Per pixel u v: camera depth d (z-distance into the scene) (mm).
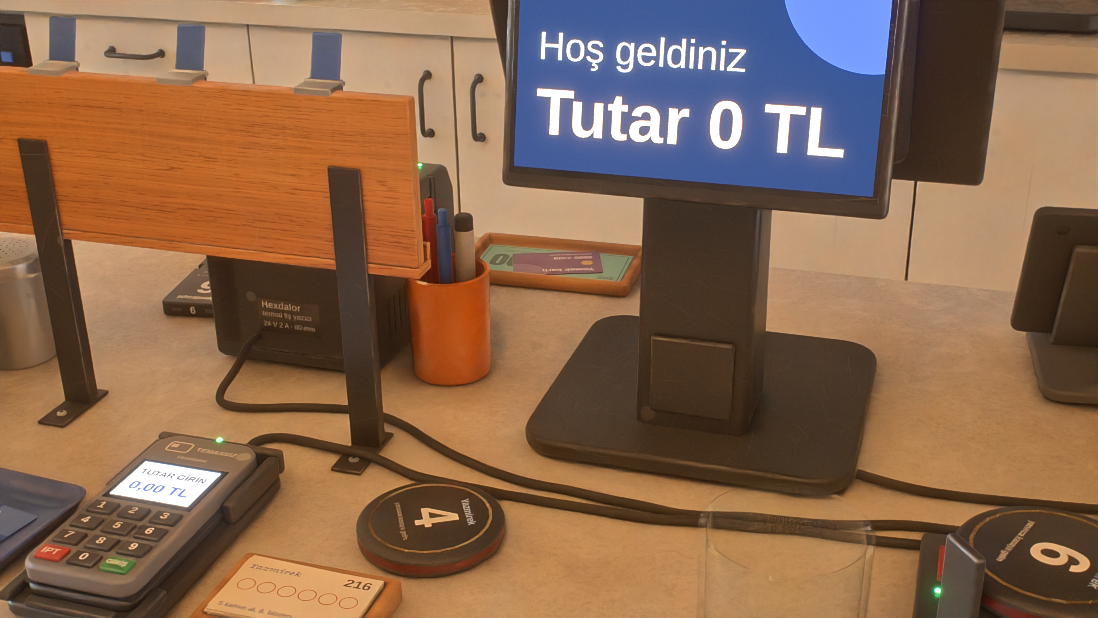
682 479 958
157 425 1041
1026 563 677
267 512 927
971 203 2248
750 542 885
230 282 1103
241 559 850
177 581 833
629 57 867
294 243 952
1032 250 1053
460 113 2468
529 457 989
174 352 1157
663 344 963
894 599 828
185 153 950
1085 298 1070
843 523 893
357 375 977
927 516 910
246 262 1091
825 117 838
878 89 825
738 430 974
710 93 856
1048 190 2201
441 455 993
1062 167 2180
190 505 868
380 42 2460
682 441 971
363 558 876
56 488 937
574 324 1196
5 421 1051
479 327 1080
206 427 1037
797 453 953
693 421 983
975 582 652
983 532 703
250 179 942
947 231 2279
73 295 1035
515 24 885
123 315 1229
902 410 1044
